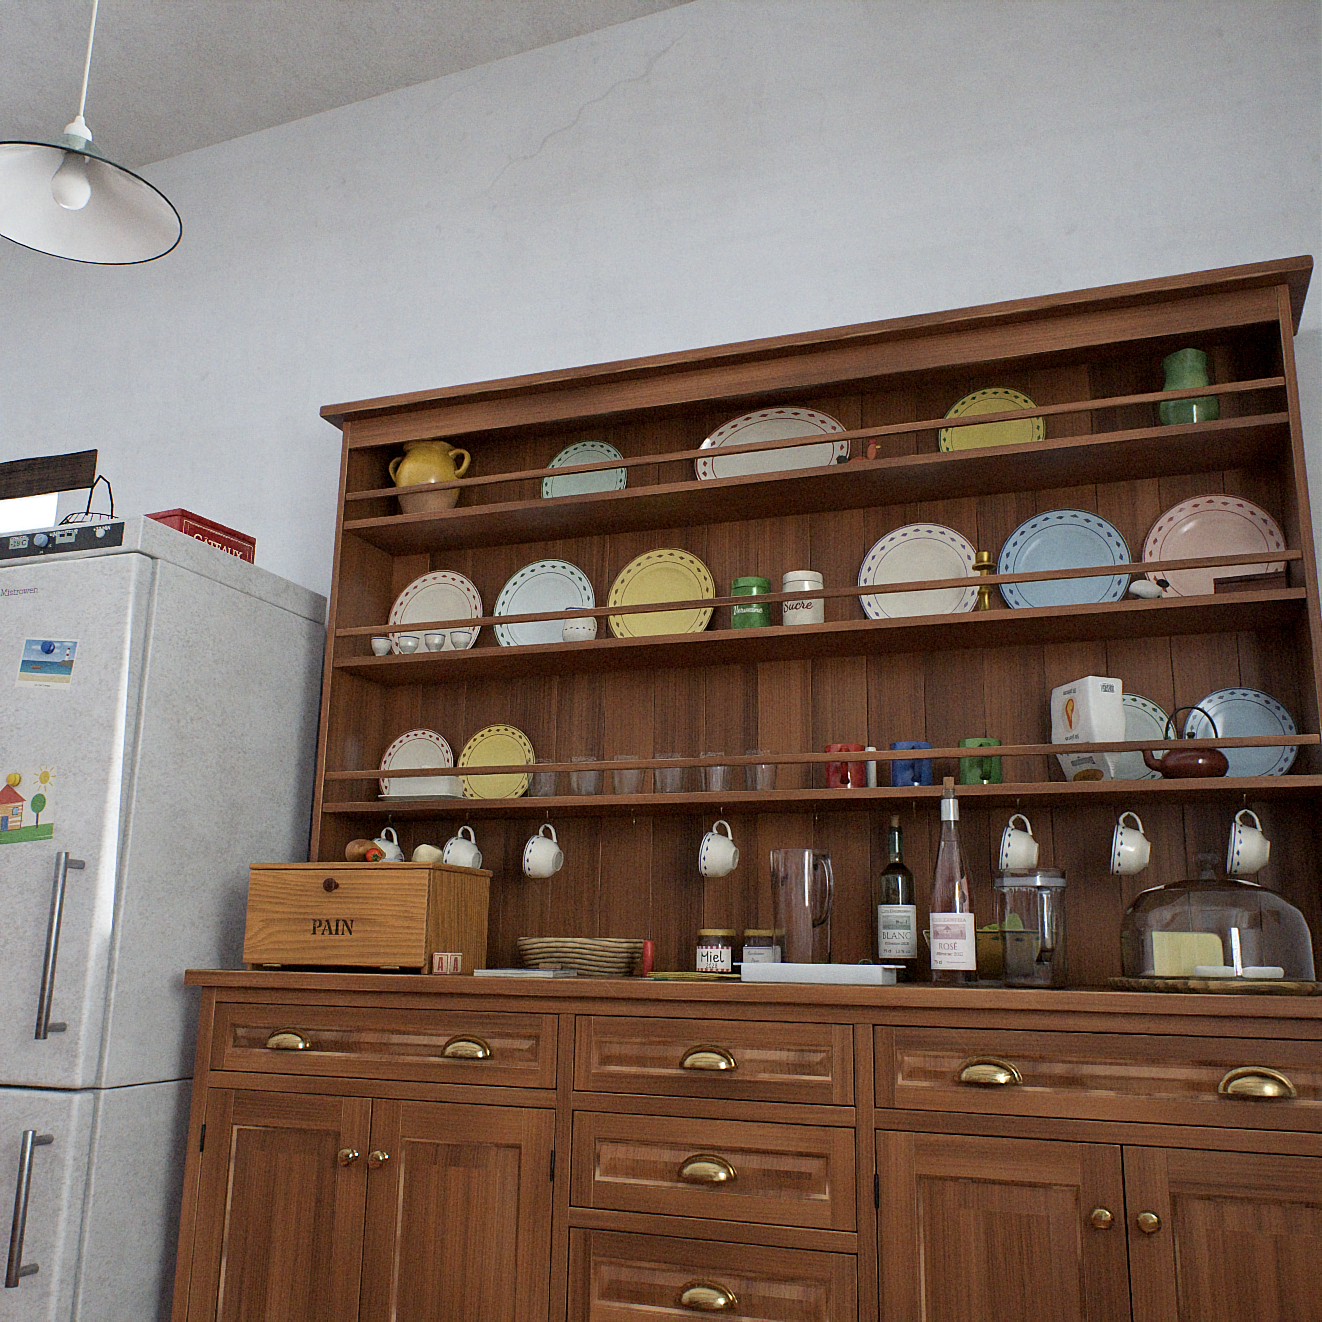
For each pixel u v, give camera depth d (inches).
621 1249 83.79
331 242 138.17
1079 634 99.11
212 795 108.29
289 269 139.44
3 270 155.47
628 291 123.70
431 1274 87.97
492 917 113.99
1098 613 93.04
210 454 137.68
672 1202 83.29
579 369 110.42
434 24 130.28
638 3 128.39
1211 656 97.82
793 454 112.89
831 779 99.27
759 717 109.34
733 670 111.08
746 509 110.85
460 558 123.26
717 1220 82.07
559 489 120.41
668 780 110.98
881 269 114.90
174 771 104.17
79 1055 93.40
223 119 143.39
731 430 115.19
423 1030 92.15
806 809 103.97
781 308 117.55
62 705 101.05
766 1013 83.76
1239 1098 73.60
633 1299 83.10
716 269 120.82
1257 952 92.44
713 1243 81.84
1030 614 94.49
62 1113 92.74
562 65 132.42
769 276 118.69
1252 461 98.40
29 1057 94.83
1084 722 93.40
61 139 77.20
